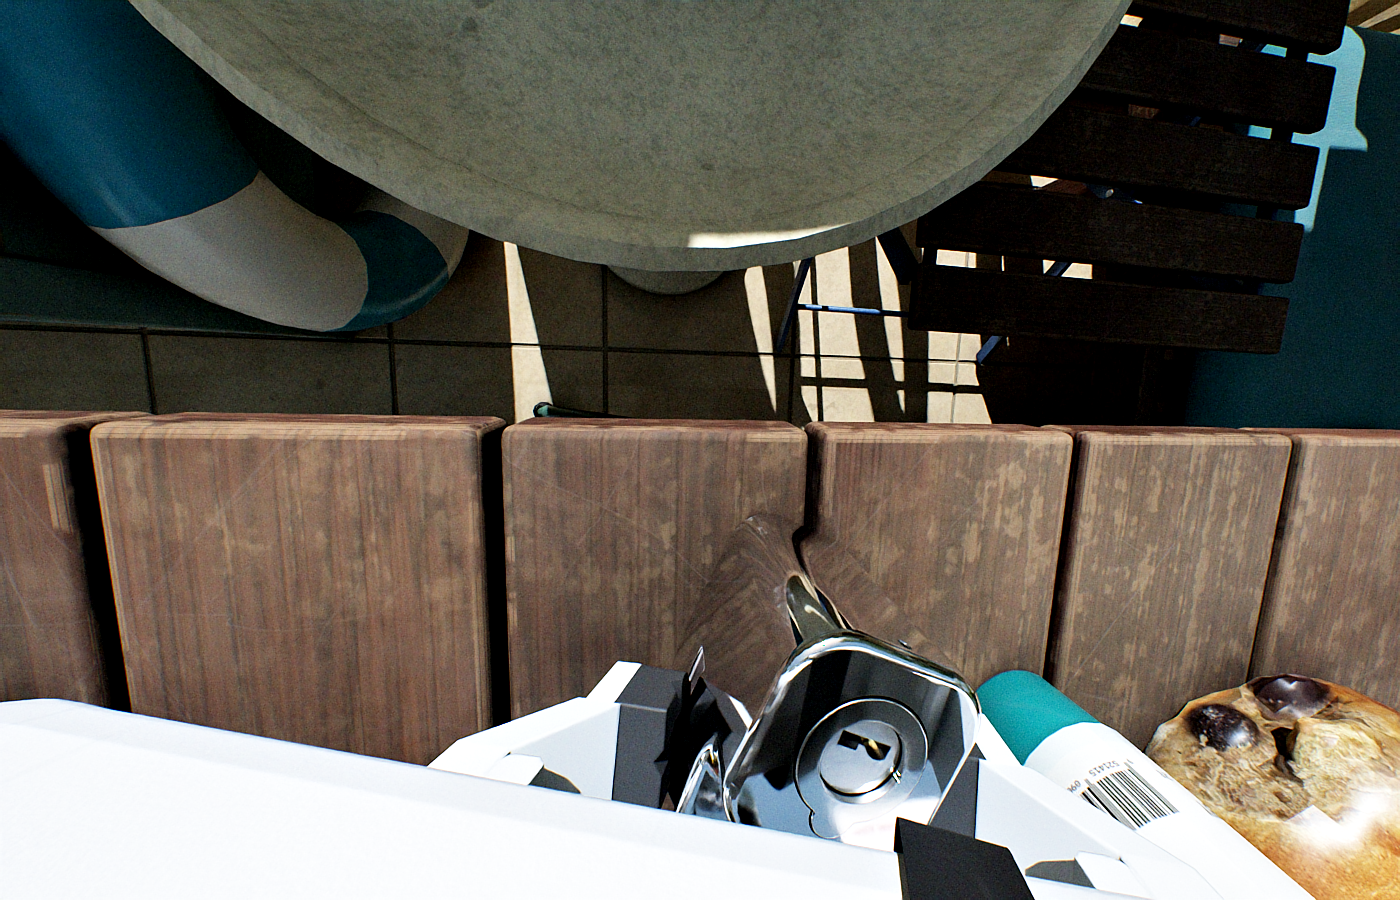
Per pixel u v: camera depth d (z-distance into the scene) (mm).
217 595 95
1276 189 431
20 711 52
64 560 90
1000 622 127
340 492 96
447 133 173
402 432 97
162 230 368
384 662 102
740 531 107
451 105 182
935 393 912
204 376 714
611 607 109
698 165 205
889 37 219
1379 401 633
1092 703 136
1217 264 432
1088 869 51
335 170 705
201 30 141
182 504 92
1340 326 606
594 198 180
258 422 95
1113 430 131
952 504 120
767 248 177
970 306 398
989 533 123
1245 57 407
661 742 78
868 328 873
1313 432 144
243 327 544
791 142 213
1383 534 145
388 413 762
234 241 399
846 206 184
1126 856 54
